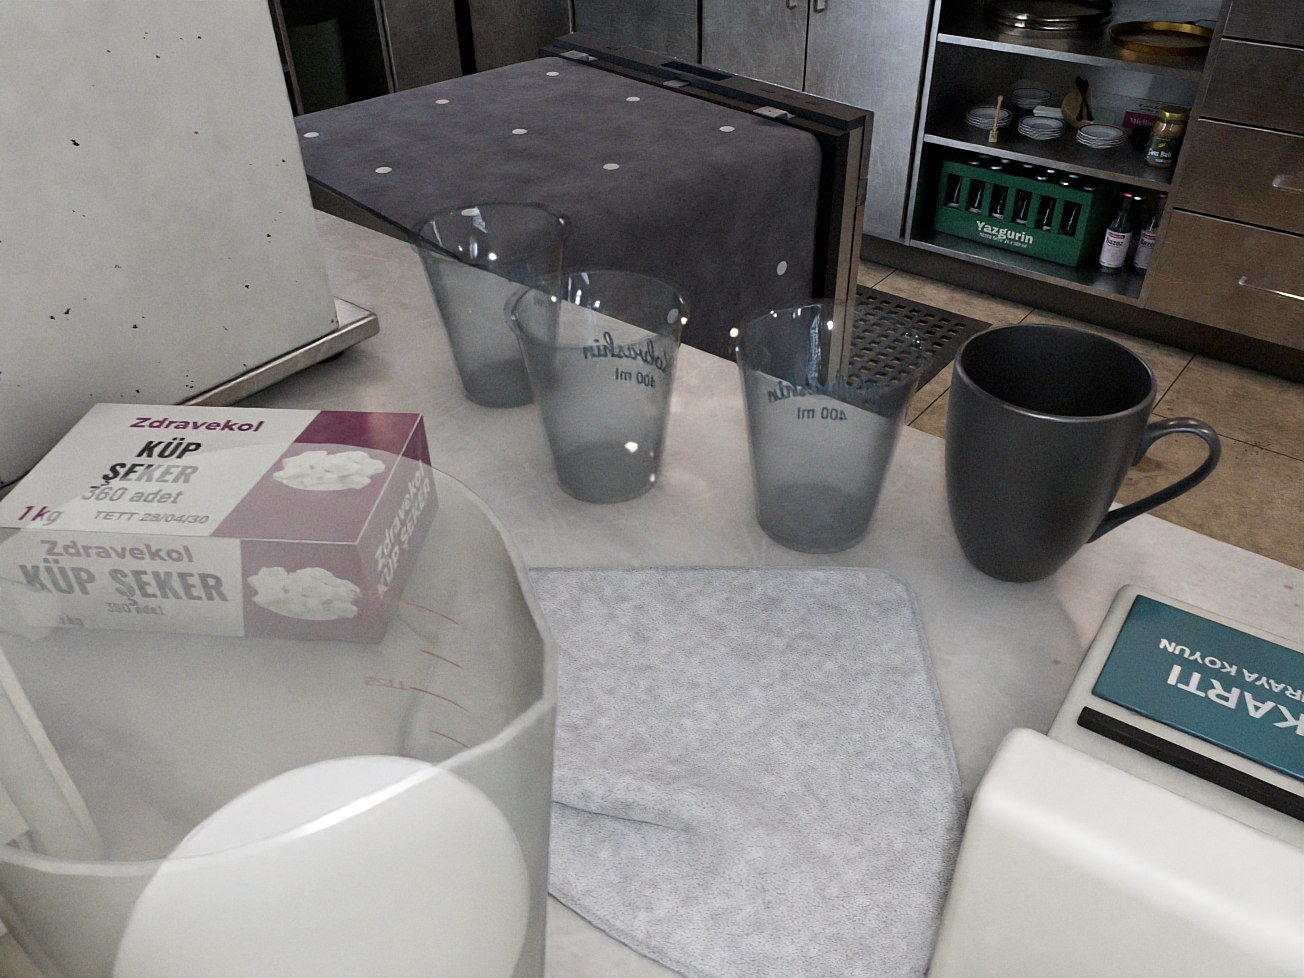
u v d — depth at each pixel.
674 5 2.891
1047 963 0.271
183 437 0.516
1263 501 2.039
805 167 1.278
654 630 0.485
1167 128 2.344
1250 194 2.207
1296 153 2.119
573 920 0.371
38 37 0.480
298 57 3.145
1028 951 0.273
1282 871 0.238
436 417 0.641
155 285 0.567
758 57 2.798
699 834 0.390
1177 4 2.669
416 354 0.706
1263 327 2.317
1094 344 0.484
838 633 0.481
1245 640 0.417
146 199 0.546
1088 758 0.265
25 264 0.511
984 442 0.453
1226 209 2.250
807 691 0.452
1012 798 0.256
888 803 0.405
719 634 0.482
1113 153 2.485
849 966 0.353
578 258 1.093
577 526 0.552
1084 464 0.439
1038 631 0.482
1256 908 0.231
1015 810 0.254
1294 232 2.191
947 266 2.815
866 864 0.385
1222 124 2.178
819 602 0.498
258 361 0.636
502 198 1.128
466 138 1.292
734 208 1.223
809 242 1.349
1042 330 0.493
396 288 0.789
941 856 0.385
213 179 0.571
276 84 0.580
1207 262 2.326
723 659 0.469
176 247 0.569
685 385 0.666
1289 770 0.366
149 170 0.542
